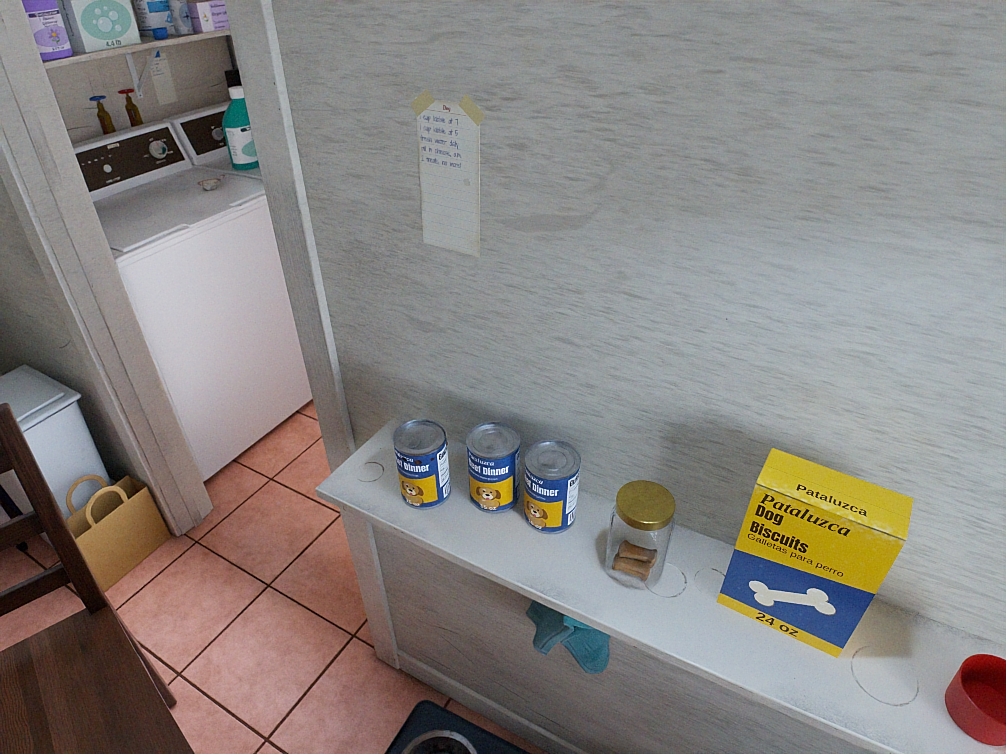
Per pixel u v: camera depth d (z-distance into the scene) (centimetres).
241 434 231.4
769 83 54.5
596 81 62.2
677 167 62.7
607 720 128.2
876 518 61.0
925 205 53.2
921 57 47.8
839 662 70.8
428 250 85.4
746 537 70.0
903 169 52.6
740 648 72.8
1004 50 44.8
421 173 79.1
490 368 91.3
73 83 215.7
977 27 44.9
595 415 85.8
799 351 66.3
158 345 190.2
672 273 69.1
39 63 130.8
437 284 87.8
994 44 44.9
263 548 201.2
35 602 183.6
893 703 66.5
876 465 68.4
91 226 151.6
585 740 137.9
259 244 213.8
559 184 70.4
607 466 89.7
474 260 82.3
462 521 89.9
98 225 153.6
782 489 64.6
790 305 64.2
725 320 68.8
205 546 202.1
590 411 85.8
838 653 70.8
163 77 244.5
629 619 76.4
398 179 81.5
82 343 161.1
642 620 76.3
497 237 78.5
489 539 87.1
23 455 112.0
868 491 64.1
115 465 205.6
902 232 55.2
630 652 111.0
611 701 123.3
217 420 219.4
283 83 81.9
